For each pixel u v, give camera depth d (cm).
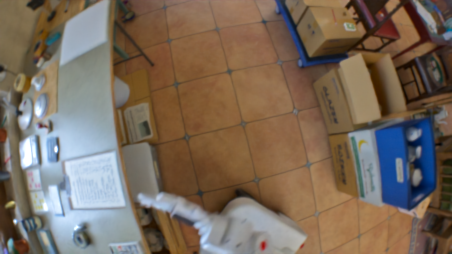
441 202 96.4
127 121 131.0
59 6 69.8
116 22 78.1
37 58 53.8
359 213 126.8
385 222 125.0
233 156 132.3
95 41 60.7
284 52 140.5
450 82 131.4
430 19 69.8
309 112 135.5
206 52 140.3
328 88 117.5
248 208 92.0
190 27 142.9
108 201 55.9
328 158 132.0
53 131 58.8
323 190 129.4
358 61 81.3
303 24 113.4
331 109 121.1
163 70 138.9
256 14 144.4
